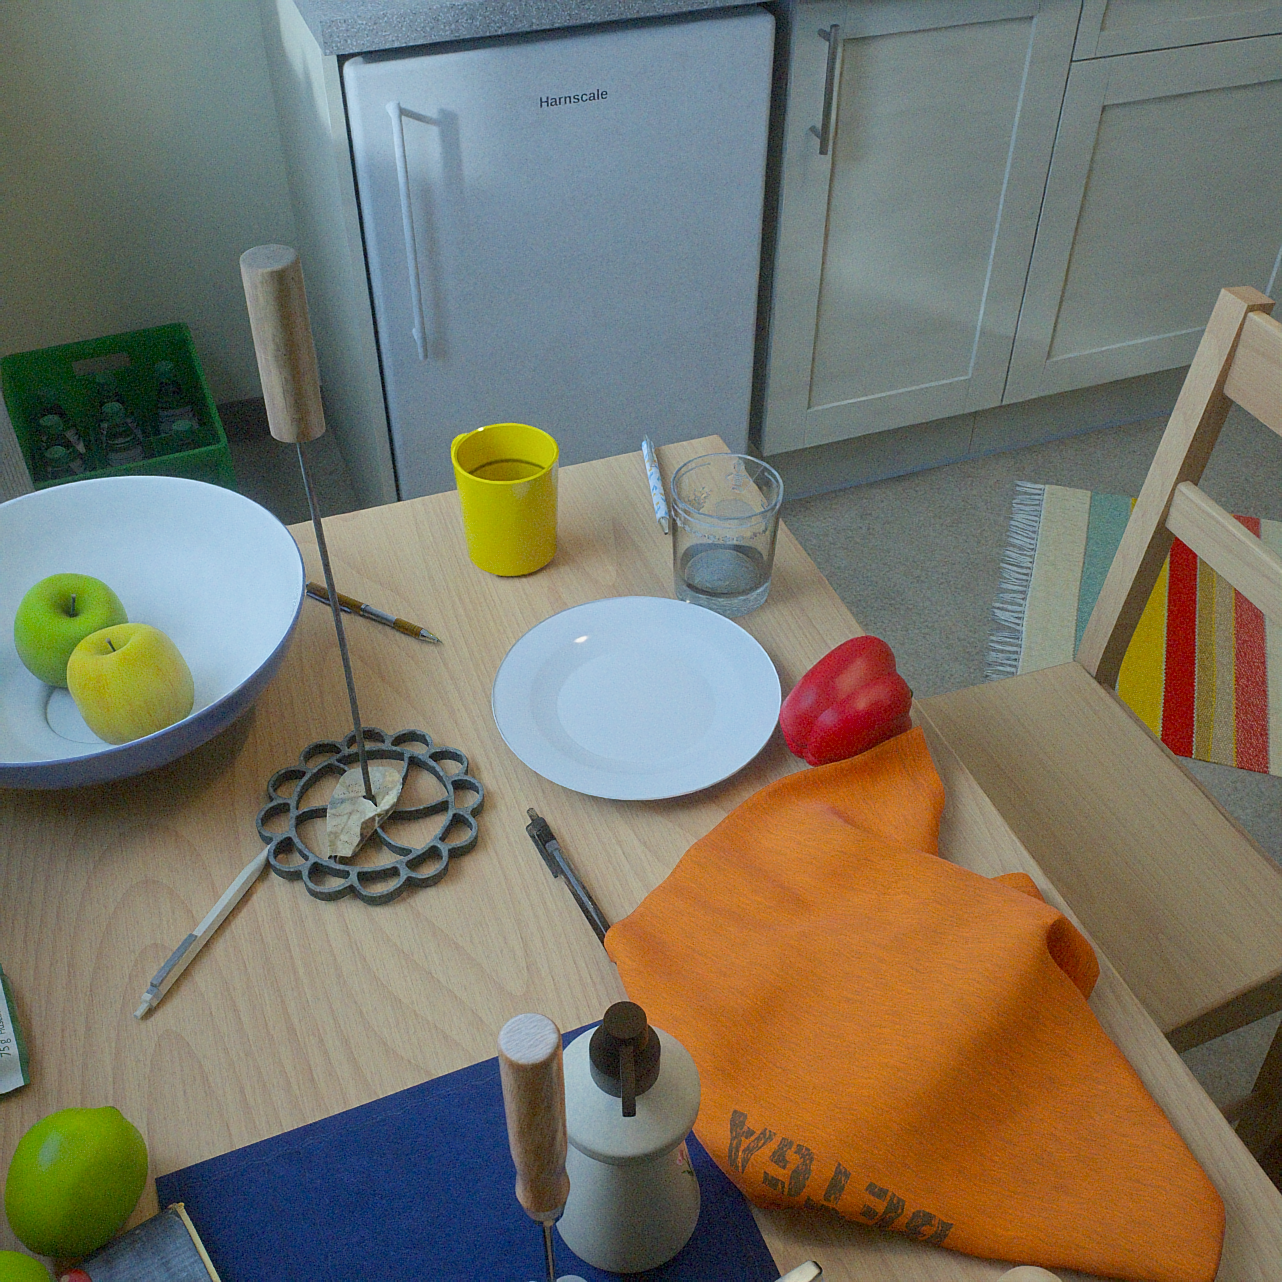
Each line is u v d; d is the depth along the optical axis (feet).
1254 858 4.042
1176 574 7.369
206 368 7.947
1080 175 6.869
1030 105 6.503
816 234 6.542
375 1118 2.431
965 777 3.042
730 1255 2.253
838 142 6.298
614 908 2.779
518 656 3.243
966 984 2.452
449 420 6.401
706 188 6.106
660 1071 2.001
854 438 7.750
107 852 2.880
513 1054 1.361
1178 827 4.130
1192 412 4.045
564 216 5.950
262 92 7.088
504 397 6.428
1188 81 6.735
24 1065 2.477
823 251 6.650
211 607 3.295
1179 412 4.091
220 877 2.833
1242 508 7.826
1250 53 6.759
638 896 2.801
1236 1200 2.329
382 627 3.404
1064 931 2.548
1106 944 3.819
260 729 3.145
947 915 2.619
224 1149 2.395
